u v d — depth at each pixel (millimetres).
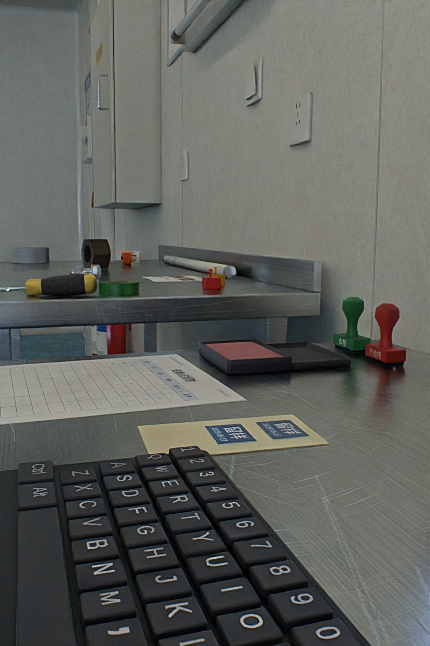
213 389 561
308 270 984
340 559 270
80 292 904
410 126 797
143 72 2158
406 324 826
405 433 441
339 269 997
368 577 255
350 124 942
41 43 4949
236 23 1409
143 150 2200
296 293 965
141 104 2173
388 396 541
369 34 878
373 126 881
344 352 740
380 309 668
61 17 4965
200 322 1812
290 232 1174
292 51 1129
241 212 1433
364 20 889
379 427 455
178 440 423
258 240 1337
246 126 1377
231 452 401
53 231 5204
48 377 603
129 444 417
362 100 906
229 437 427
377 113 869
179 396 536
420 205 785
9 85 4924
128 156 2187
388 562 267
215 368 650
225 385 579
